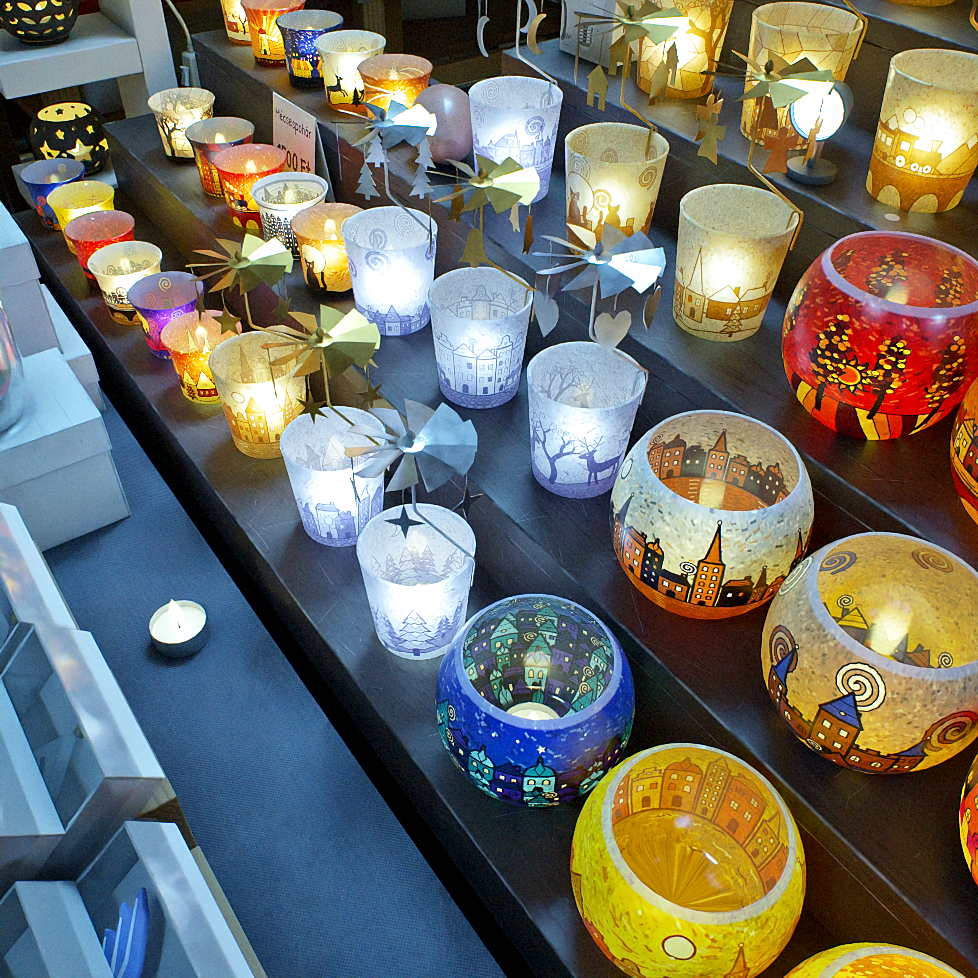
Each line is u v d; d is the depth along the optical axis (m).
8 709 0.475
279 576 0.648
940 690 0.394
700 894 0.484
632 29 0.575
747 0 0.715
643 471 0.487
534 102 0.738
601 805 0.430
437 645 0.588
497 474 0.618
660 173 0.638
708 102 0.548
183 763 0.573
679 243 0.584
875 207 0.587
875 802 0.449
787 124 0.633
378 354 0.716
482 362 0.635
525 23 1.780
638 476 0.489
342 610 0.626
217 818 0.547
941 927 0.406
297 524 0.685
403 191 0.780
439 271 0.785
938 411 0.497
